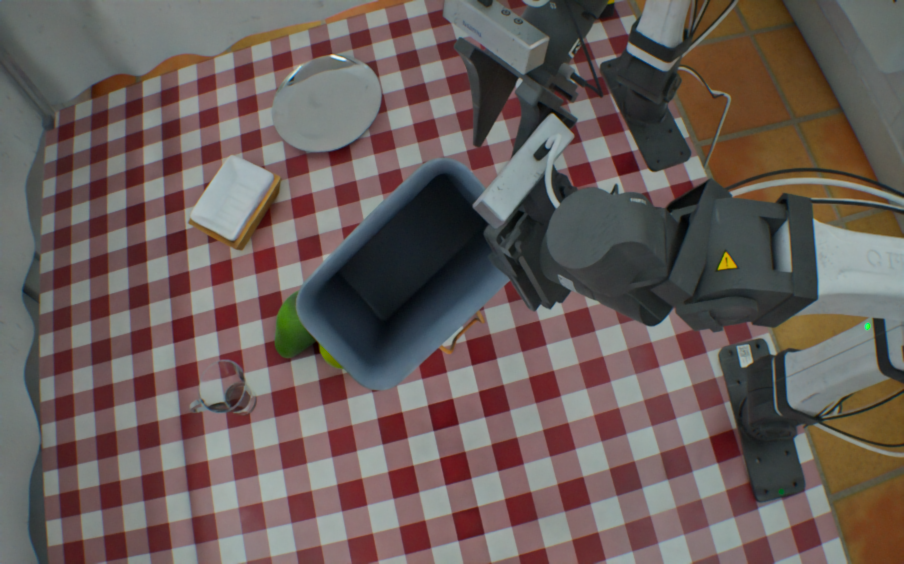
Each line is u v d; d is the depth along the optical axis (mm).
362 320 792
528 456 919
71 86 1205
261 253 1065
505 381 960
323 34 1218
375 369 730
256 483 934
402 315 806
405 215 818
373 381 719
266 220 1086
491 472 916
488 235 591
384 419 954
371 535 897
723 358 933
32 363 1420
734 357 932
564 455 915
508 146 1098
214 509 925
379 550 889
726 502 872
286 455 946
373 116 1128
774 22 2020
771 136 1870
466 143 1106
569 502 892
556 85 616
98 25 1110
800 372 726
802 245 485
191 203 1110
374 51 1192
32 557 903
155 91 1208
